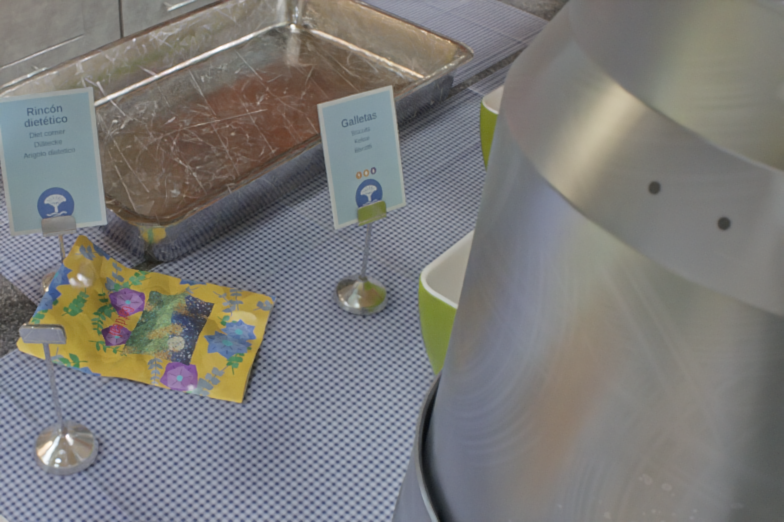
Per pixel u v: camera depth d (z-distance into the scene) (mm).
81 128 763
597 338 287
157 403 730
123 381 747
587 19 280
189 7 2637
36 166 766
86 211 788
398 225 909
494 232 332
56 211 782
